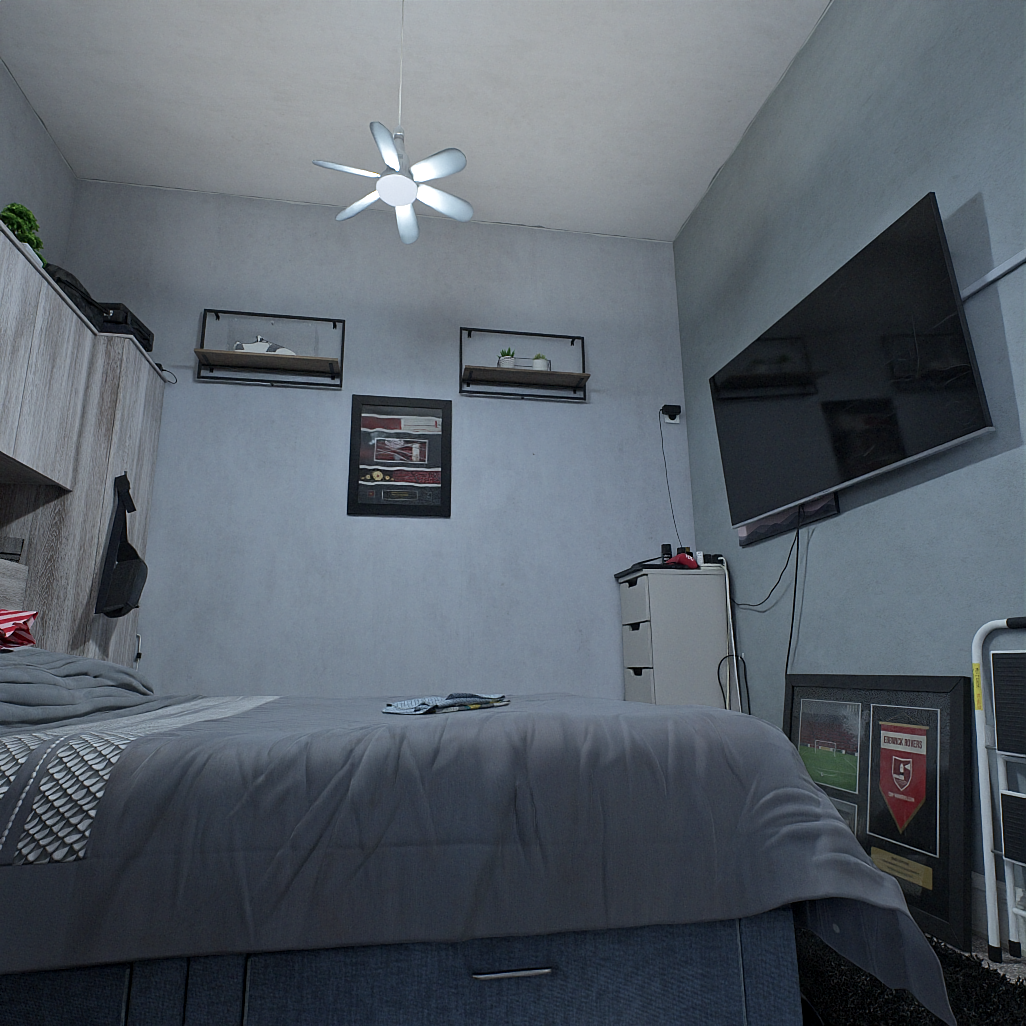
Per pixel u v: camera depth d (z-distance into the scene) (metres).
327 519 3.115
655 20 2.505
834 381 2.192
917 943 0.972
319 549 3.077
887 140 2.136
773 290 2.767
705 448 3.338
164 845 0.940
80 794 0.949
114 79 2.729
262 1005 0.972
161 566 2.939
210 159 3.162
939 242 1.781
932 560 1.909
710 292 3.332
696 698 2.871
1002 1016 1.247
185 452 3.068
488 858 0.977
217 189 3.360
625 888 1.019
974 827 1.748
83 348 2.564
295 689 2.923
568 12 2.470
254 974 0.979
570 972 1.055
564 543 3.295
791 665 2.569
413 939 0.940
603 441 3.457
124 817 0.935
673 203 3.499
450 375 3.388
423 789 1.019
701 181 3.342
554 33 2.552
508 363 3.302
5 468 2.297
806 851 1.016
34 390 2.228
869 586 2.159
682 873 1.037
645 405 3.549
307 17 2.478
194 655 2.882
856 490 2.233
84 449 2.555
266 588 2.997
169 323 3.190
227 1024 0.959
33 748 0.998
